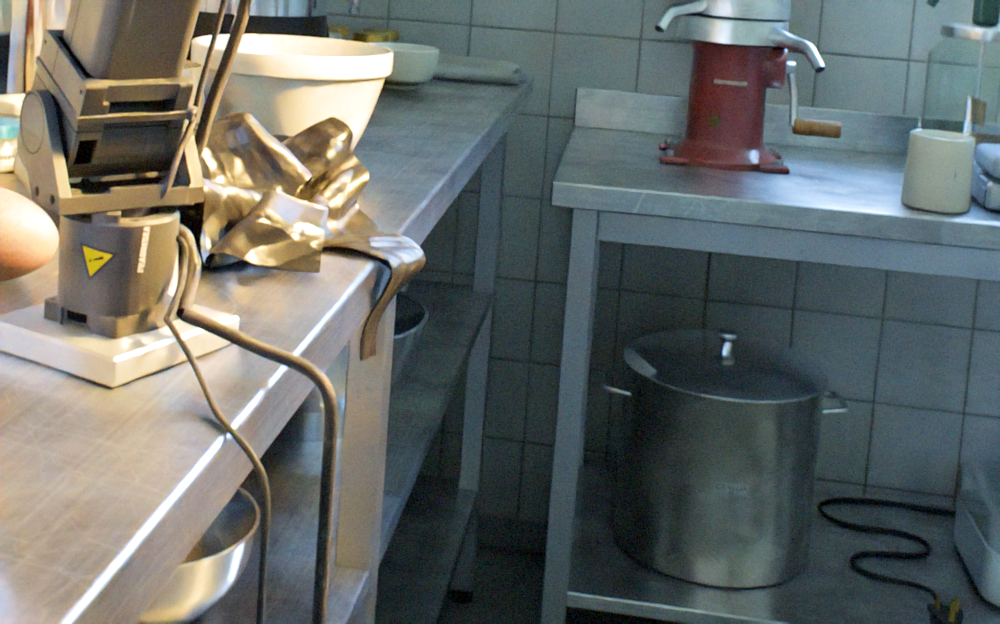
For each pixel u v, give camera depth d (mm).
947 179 1700
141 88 652
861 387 2251
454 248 2344
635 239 1777
